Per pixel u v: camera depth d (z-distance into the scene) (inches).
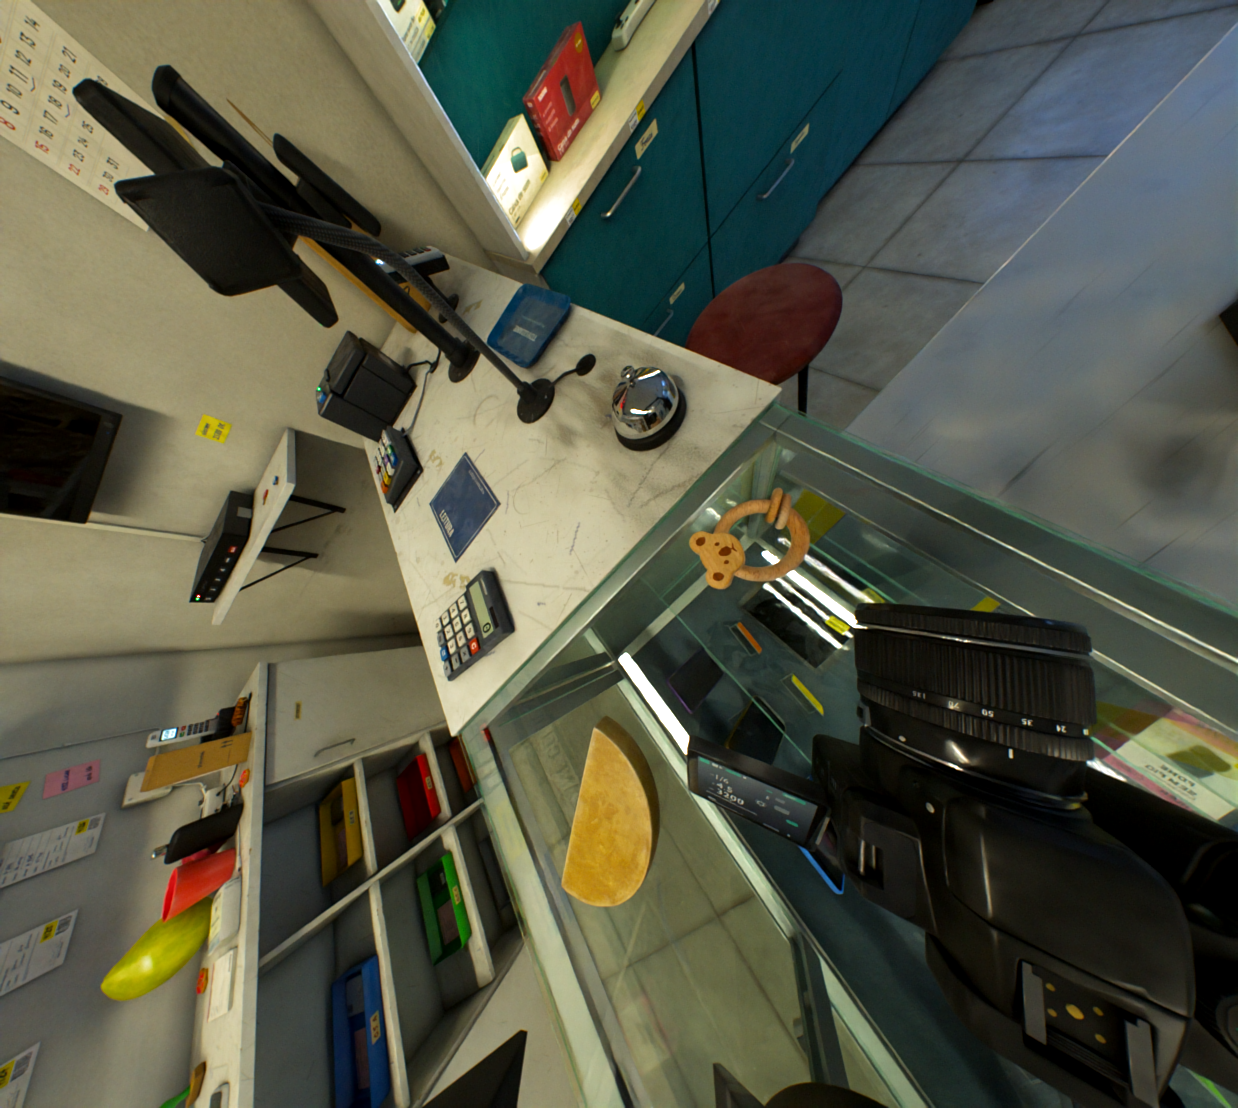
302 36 20.04
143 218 6.03
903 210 40.92
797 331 20.34
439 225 29.93
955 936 3.68
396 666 51.93
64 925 25.14
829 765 5.80
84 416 23.54
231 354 27.53
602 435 12.84
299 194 12.64
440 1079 25.62
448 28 22.79
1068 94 34.35
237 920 25.28
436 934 37.78
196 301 24.52
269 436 33.06
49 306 21.05
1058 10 36.57
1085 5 35.28
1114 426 7.56
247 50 19.33
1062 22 36.10
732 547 8.35
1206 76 8.00
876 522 7.63
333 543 46.03
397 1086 24.94
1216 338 7.04
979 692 4.20
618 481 11.86
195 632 42.51
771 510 7.80
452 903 36.24
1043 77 35.92
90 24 16.49
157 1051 24.22
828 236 45.66
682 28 22.33
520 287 18.53
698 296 40.65
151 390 26.16
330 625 56.71
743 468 10.10
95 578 32.23
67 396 23.87
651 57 23.70
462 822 51.35
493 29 23.97
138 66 17.84
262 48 19.56
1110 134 31.80
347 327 30.95
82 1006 23.60
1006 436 8.54
